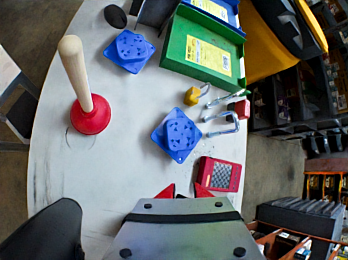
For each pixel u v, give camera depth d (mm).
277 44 965
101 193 336
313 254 1049
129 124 387
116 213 344
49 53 1082
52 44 1095
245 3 904
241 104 470
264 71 1294
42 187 272
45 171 282
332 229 979
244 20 969
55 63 312
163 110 431
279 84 1766
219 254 59
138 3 368
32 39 989
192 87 435
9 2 791
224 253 59
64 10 1142
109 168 353
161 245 68
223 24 542
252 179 1975
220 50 554
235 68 578
